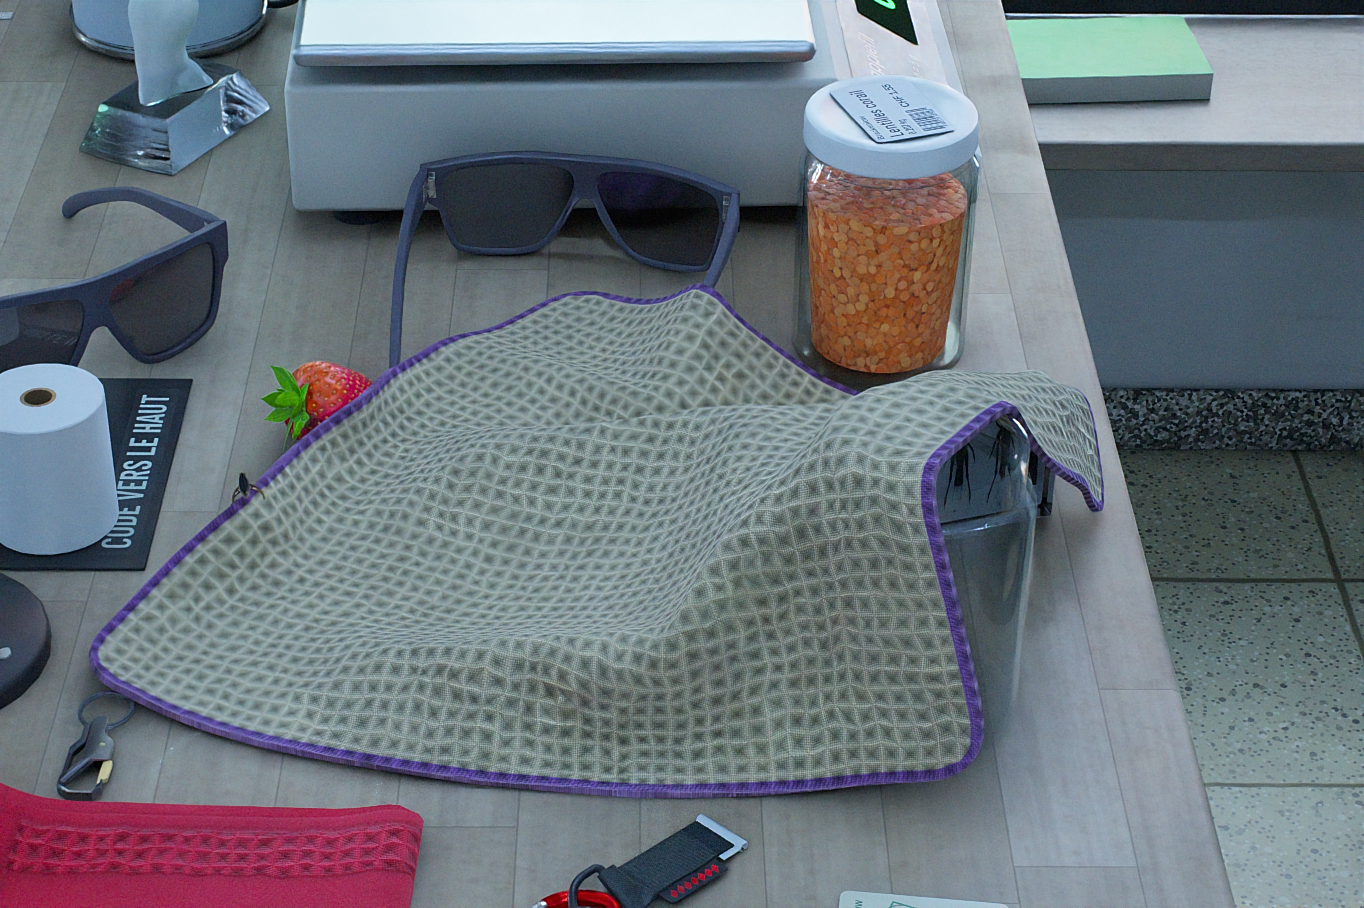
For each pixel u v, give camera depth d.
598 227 1.291
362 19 1.246
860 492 0.917
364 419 1.121
